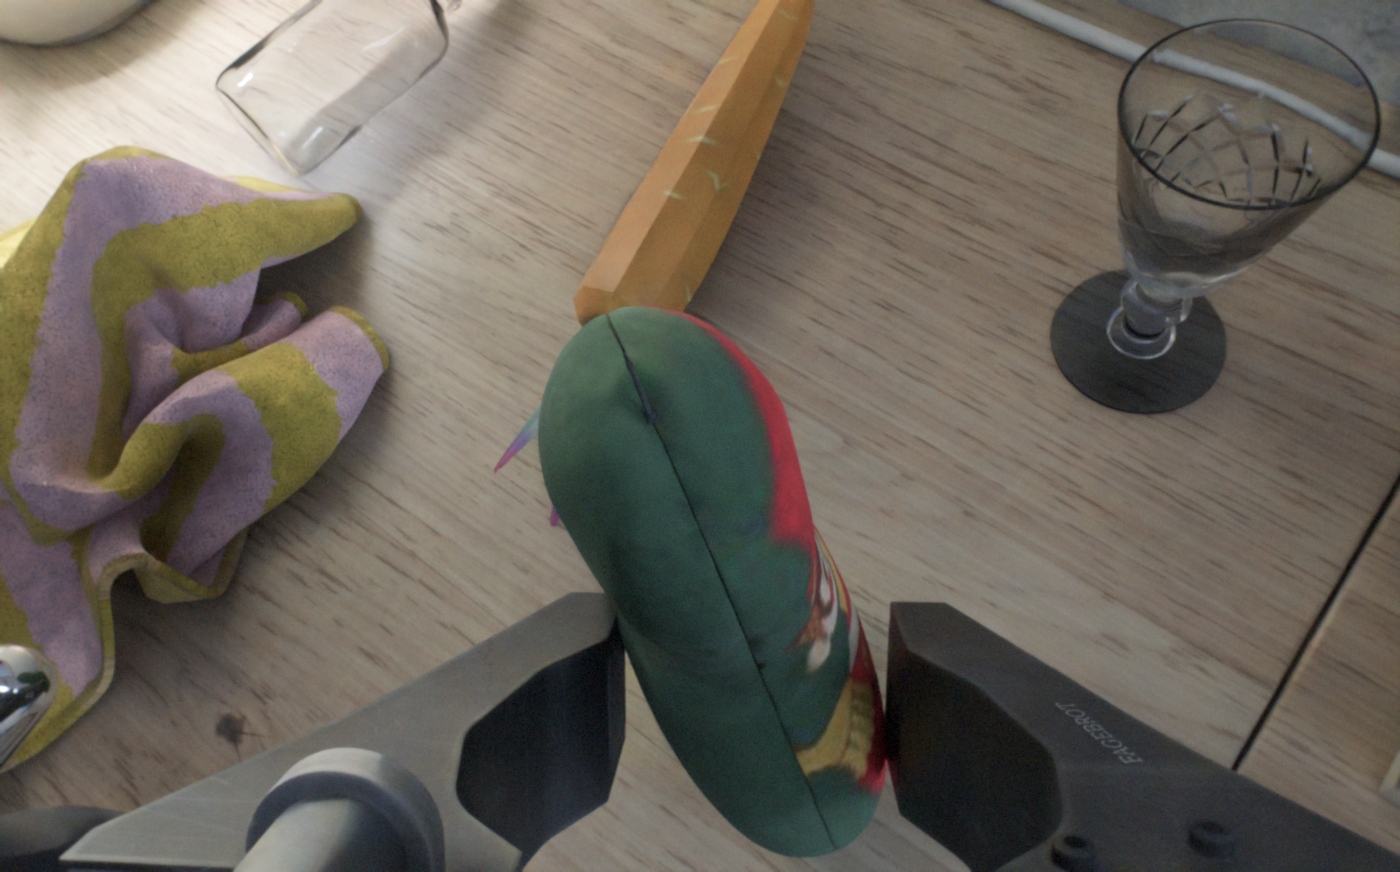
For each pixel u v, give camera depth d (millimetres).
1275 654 246
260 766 112
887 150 322
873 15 346
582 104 350
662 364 96
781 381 296
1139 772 111
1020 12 333
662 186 293
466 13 376
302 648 286
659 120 342
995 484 273
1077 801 105
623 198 331
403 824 87
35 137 386
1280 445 266
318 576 294
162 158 300
